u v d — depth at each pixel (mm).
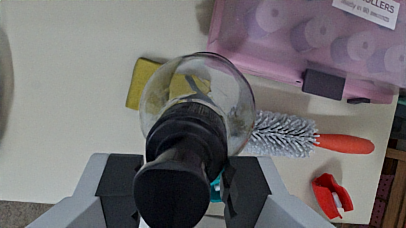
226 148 71
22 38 253
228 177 70
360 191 400
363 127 389
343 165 385
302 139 289
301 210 56
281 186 62
